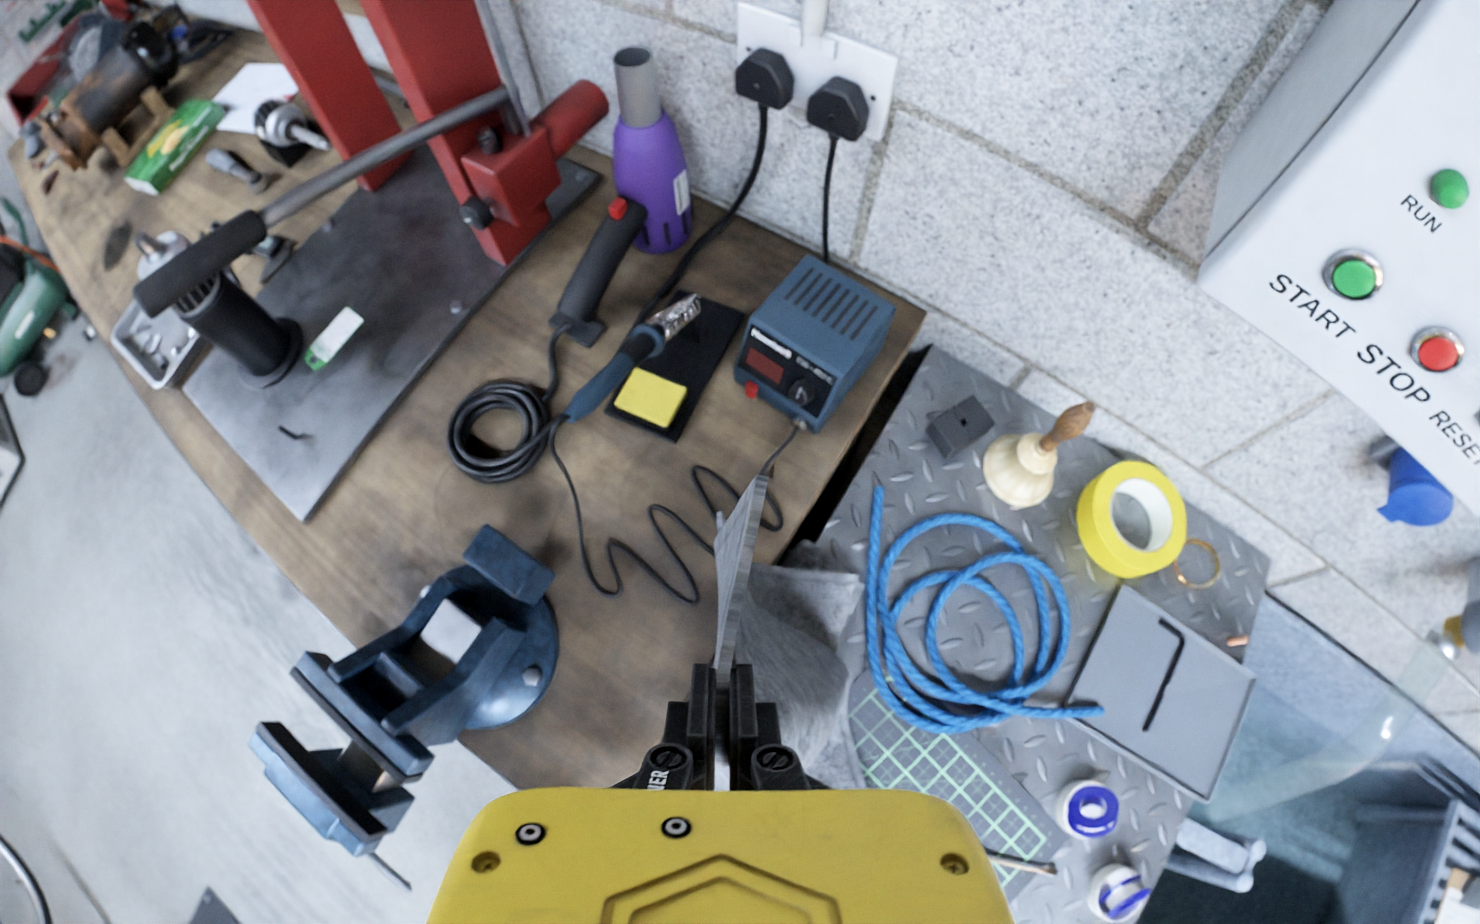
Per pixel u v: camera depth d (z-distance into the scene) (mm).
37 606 1303
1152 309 478
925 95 440
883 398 878
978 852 100
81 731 1189
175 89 844
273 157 731
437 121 425
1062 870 506
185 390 594
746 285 661
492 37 408
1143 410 582
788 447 598
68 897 977
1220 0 254
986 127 434
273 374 595
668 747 149
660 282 660
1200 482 610
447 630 456
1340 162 185
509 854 94
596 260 591
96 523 1421
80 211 735
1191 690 563
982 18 358
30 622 1281
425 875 1179
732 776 155
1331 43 198
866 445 1034
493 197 531
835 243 656
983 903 87
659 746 149
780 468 590
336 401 591
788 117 536
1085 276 497
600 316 644
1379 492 443
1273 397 458
